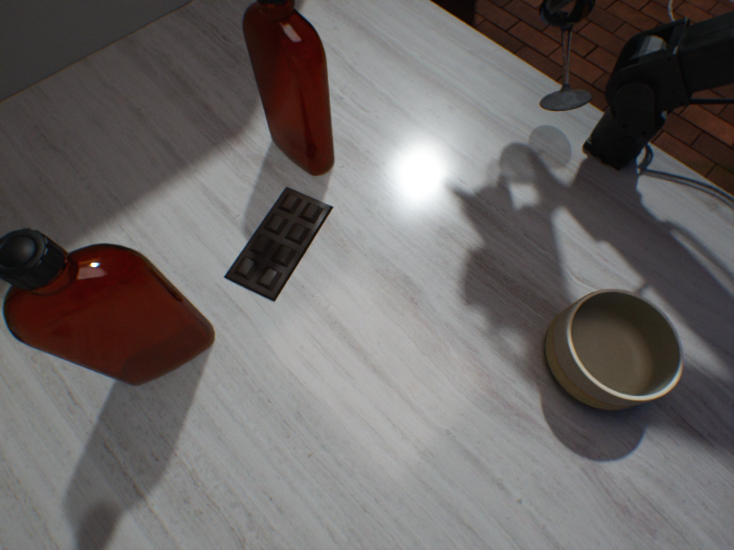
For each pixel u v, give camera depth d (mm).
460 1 1888
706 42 396
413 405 418
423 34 635
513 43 1784
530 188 525
